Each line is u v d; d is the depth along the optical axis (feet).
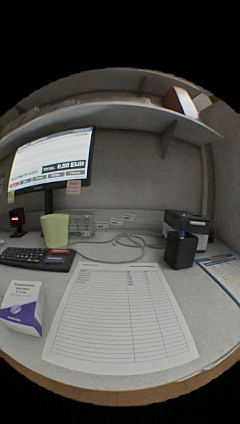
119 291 0.829
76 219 1.672
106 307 0.685
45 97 0.789
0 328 0.271
